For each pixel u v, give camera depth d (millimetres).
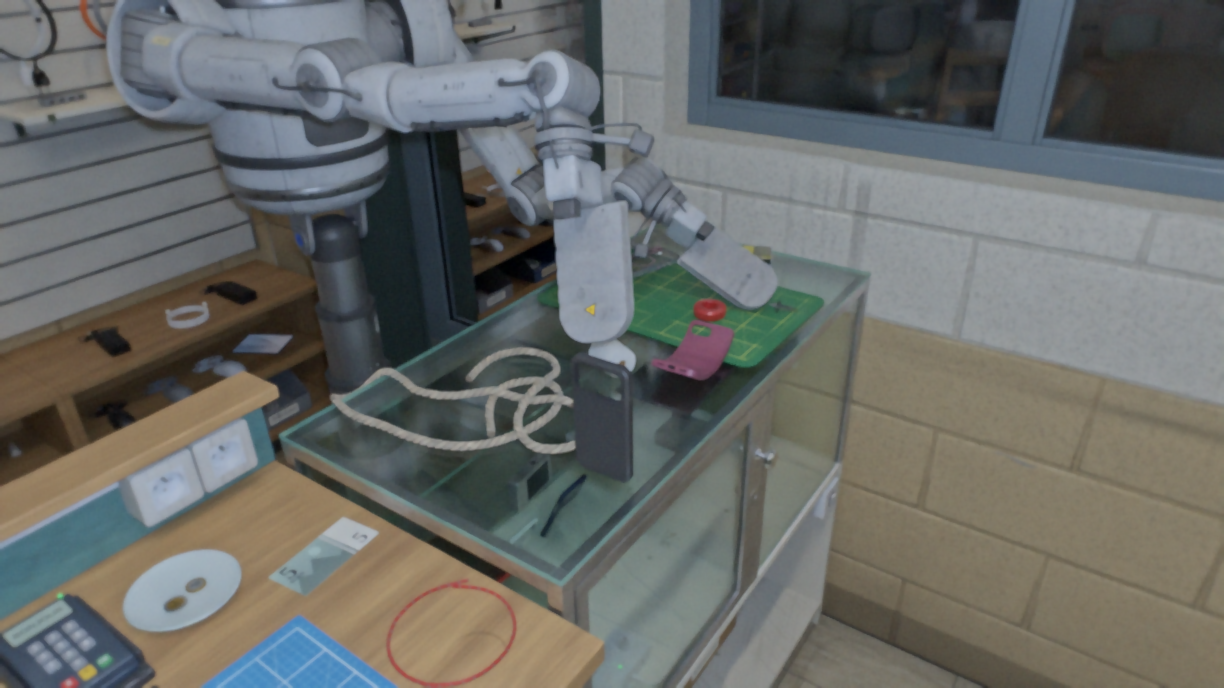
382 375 1269
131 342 2289
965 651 1850
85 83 2221
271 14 1351
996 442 1601
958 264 1502
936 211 1485
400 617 907
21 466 2156
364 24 1490
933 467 1704
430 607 919
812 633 2003
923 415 1668
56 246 2268
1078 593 1631
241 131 1439
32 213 2199
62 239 2276
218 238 2657
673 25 1669
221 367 2549
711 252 1432
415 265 2738
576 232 1002
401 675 839
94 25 2202
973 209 1446
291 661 853
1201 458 1399
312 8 1378
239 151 1463
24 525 855
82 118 2238
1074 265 1389
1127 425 1446
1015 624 1749
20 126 2113
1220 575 1459
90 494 904
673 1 1646
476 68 984
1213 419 1363
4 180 2126
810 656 1943
